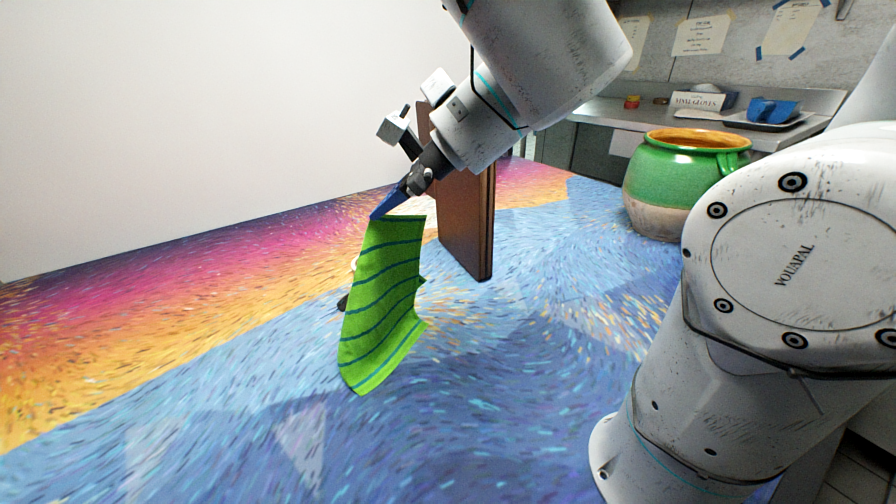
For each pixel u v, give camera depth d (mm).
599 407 466
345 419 468
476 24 244
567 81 237
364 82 1091
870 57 1157
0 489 407
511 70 252
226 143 950
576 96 240
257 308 689
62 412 497
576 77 234
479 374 523
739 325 193
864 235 138
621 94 1931
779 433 215
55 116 743
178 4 773
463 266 783
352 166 1199
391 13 1043
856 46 1174
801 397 194
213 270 825
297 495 388
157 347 605
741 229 177
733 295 190
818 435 212
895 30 178
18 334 652
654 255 792
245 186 1029
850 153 139
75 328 660
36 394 527
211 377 541
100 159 816
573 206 1056
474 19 242
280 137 1023
